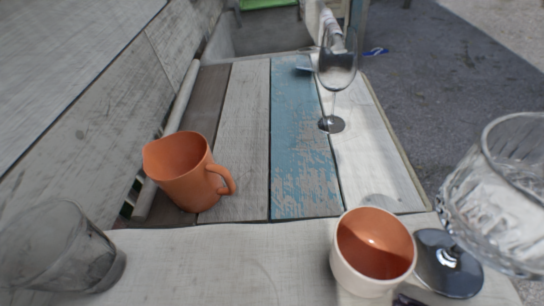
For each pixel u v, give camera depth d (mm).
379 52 2262
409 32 2495
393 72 2033
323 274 292
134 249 342
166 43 708
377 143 533
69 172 371
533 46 2053
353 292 260
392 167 485
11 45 304
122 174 484
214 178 440
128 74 526
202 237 344
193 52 915
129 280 314
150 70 613
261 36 1375
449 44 2235
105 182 439
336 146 541
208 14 1138
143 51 589
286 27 1338
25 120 315
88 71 421
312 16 1295
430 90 1813
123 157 491
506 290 264
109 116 461
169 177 478
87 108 413
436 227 314
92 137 418
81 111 400
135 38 566
